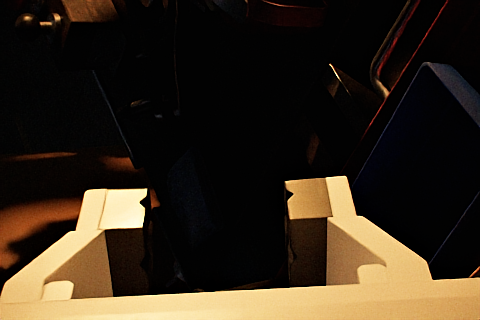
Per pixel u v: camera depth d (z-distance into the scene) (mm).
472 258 669
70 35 1085
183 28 961
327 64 793
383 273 149
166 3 1022
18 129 4151
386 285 136
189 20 981
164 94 990
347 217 167
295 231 169
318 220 168
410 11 672
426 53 665
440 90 654
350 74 1389
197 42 970
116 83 1146
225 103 930
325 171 2258
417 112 660
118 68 1135
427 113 668
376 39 1401
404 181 719
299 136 2340
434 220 693
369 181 697
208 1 744
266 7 696
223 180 943
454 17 647
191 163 968
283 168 1158
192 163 966
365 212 709
